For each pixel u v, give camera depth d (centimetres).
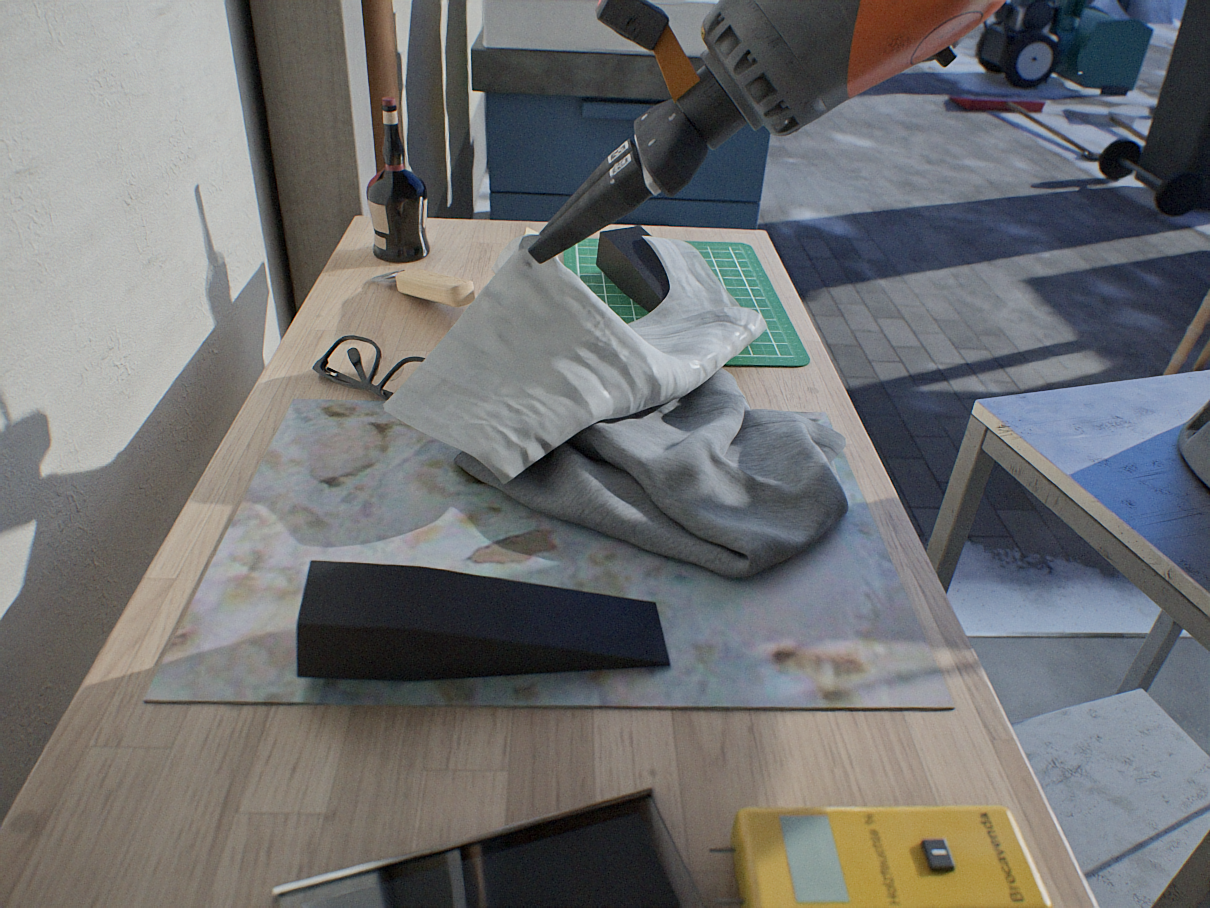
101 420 68.1
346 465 63.9
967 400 243.4
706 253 101.2
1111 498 72.6
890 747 46.0
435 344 80.2
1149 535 68.7
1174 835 98.4
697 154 57.7
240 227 96.7
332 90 99.4
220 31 89.2
